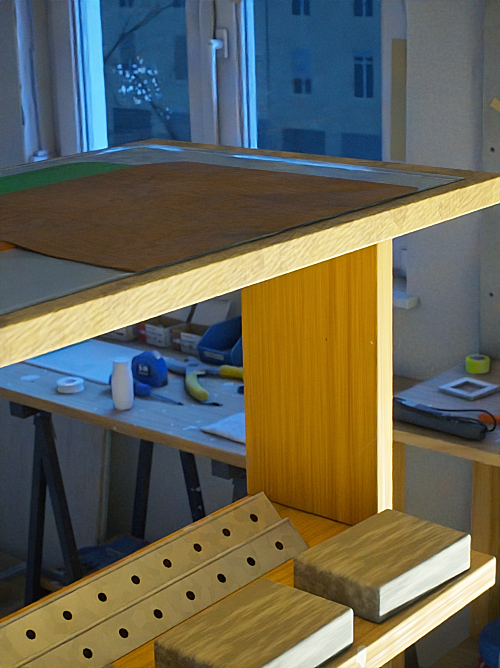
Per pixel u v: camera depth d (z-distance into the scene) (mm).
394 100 2965
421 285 2936
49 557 3725
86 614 856
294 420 992
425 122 2833
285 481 1012
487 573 923
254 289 987
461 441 2345
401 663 2616
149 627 838
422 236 2905
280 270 695
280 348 984
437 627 3132
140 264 641
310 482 996
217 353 3095
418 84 2821
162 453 3586
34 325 573
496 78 2629
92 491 3599
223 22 3218
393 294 2960
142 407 2858
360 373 943
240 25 3201
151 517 3674
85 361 3162
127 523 3744
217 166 888
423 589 872
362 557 875
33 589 3272
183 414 2810
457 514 3019
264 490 1028
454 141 2799
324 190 806
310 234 710
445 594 883
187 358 3126
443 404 2526
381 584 839
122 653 816
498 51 2613
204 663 758
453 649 2898
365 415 949
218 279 659
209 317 3253
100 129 3847
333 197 785
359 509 973
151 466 3470
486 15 2610
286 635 782
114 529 3785
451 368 2726
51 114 3698
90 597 865
